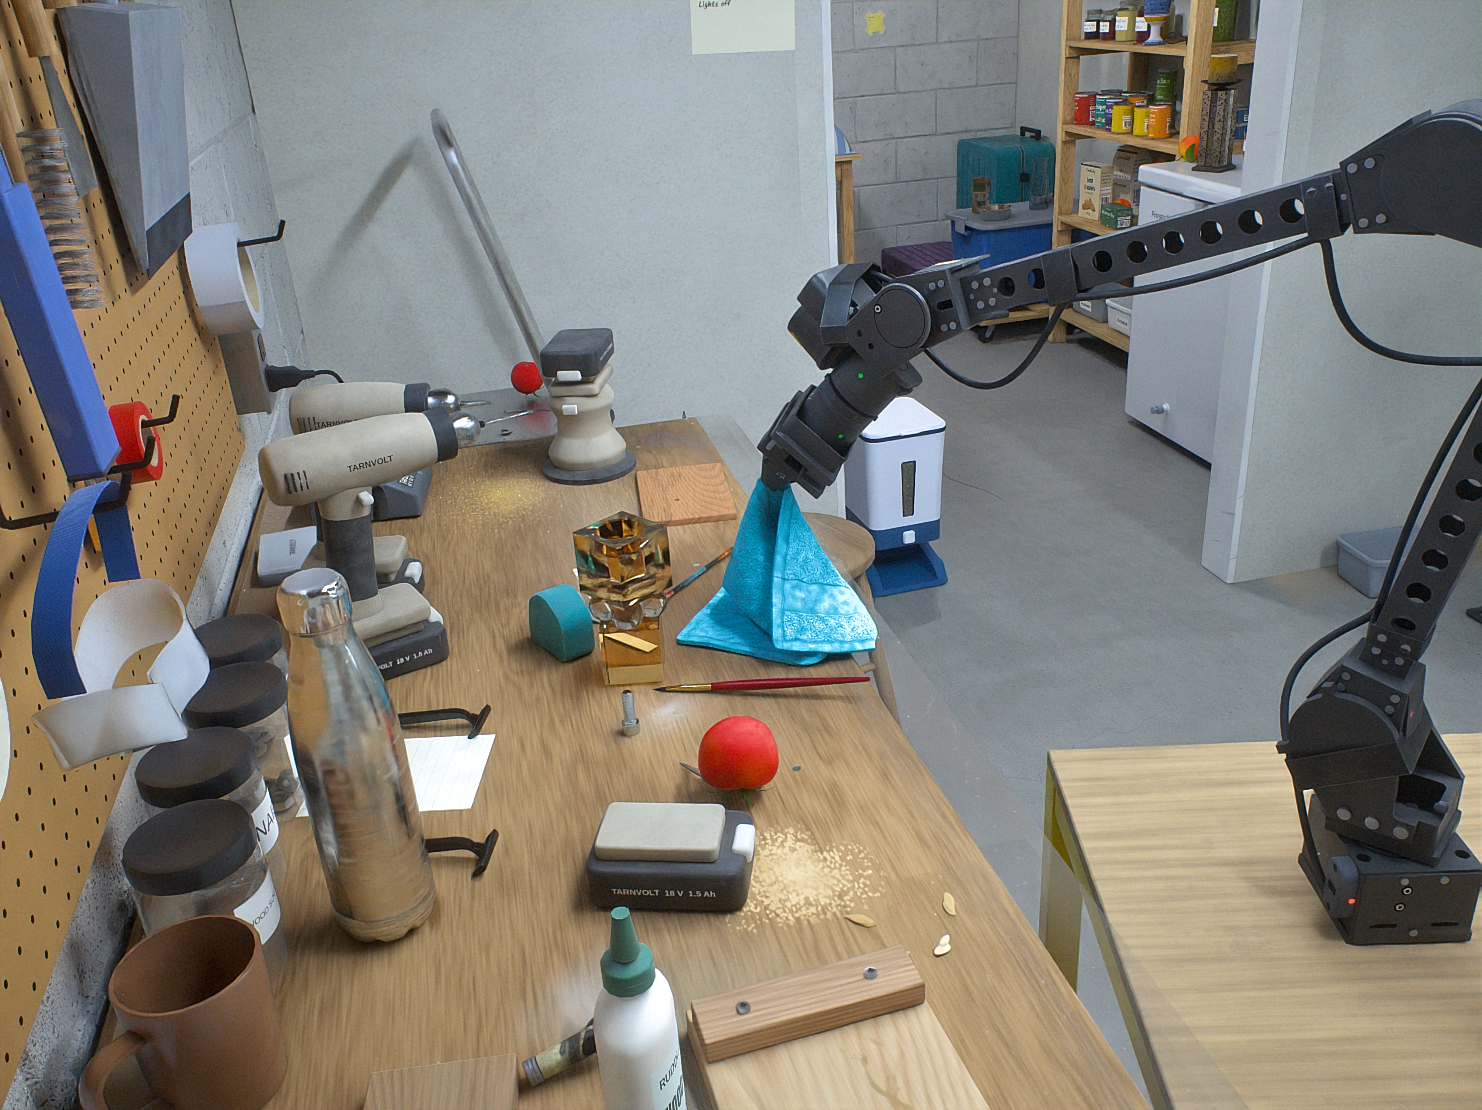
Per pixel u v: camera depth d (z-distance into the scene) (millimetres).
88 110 971
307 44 2192
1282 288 2848
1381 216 762
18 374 799
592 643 1192
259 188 2128
